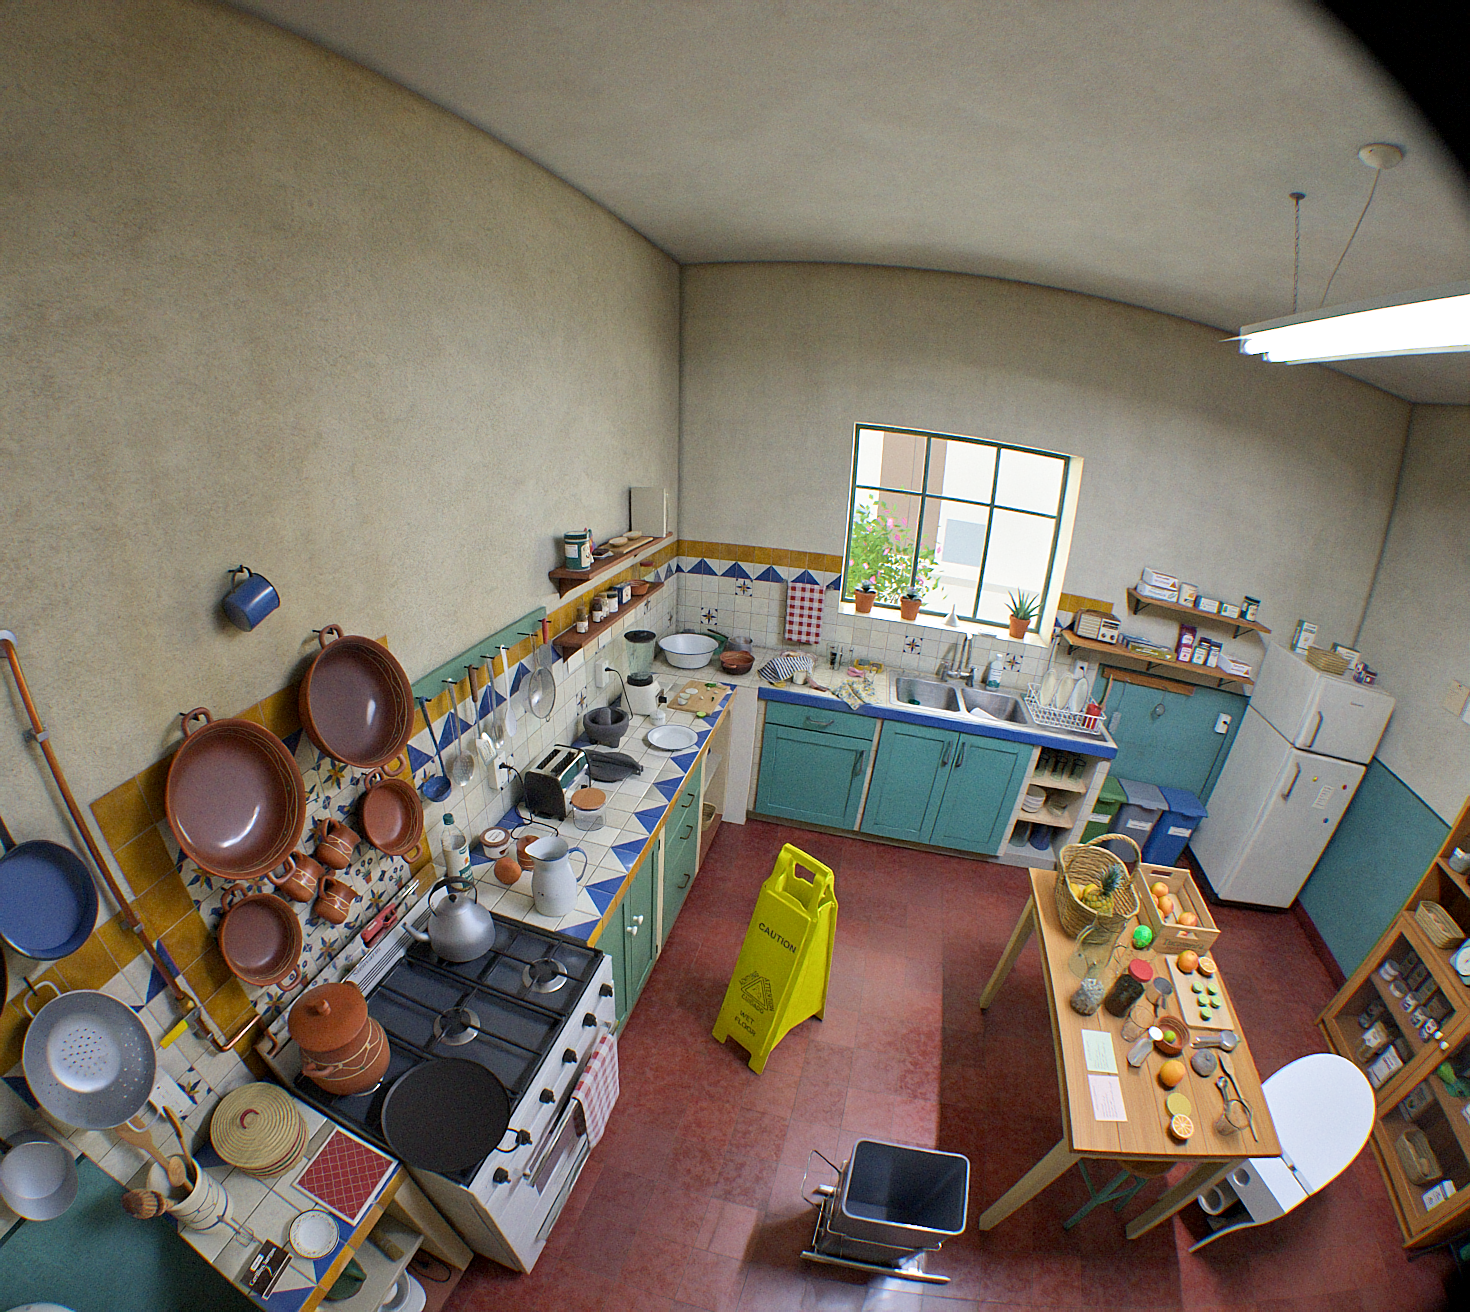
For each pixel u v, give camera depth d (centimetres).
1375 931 169.4
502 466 179.8
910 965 259.8
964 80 81.0
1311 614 224.4
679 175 162.5
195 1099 97.9
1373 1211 88.4
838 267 257.9
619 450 259.8
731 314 289.7
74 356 58.3
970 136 106.1
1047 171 112.3
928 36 68.4
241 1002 112.3
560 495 218.4
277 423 100.7
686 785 249.0
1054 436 256.6
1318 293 106.3
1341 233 68.6
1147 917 167.4
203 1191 79.6
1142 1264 116.3
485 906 178.6
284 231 84.7
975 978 248.3
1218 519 233.4
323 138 81.8
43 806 68.9
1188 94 54.8
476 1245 139.2
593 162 151.2
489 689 197.8
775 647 371.2
